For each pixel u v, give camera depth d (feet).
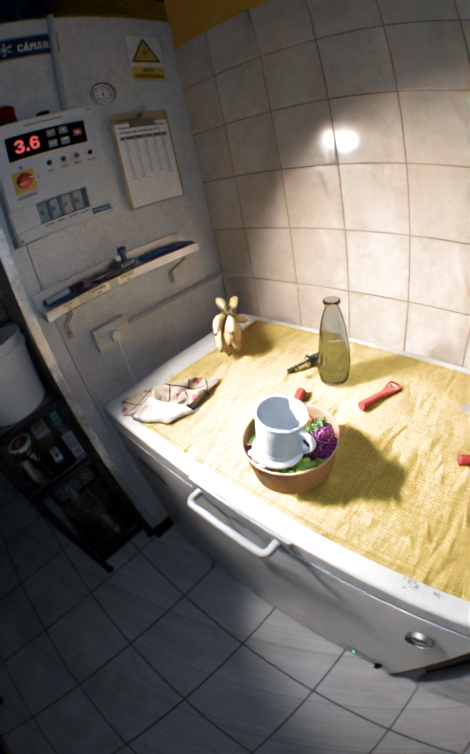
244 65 2.293
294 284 3.618
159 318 3.773
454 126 1.606
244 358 3.189
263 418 1.813
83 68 1.979
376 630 1.680
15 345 2.753
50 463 3.587
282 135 2.613
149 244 3.324
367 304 3.116
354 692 2.302
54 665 2.766
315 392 2.575
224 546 2.843
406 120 1.829
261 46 2.051
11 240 2.236
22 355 2.868
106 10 1.715
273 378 2.833
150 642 3.214
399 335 3.040
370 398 2.289
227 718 2.254
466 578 1.121
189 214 3.640
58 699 2.301
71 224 2.374
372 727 1.837
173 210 3.455
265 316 4.216
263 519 1.733
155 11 2.075
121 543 4.274
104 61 2.085
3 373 2.628
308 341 3.246
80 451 3.626
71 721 2.034
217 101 2.755
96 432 3.488
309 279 3.439
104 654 3.023
